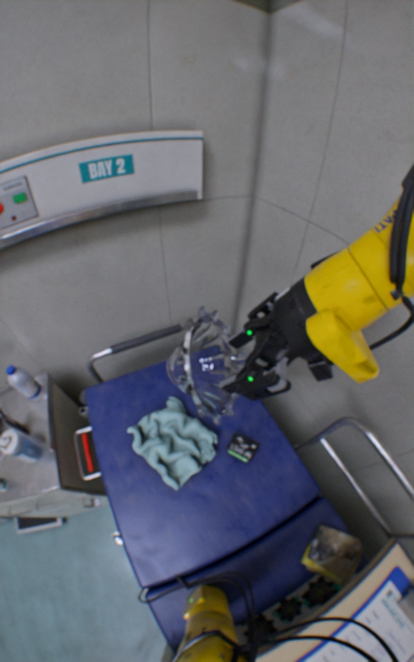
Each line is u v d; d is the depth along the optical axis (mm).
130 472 521
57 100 271
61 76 237
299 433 861
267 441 598
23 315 572
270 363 239
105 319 752
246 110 454
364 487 540
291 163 479
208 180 576
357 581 208
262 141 528
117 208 471
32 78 210
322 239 498
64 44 187
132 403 674
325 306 166
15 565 591
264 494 489
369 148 290
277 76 360
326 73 263
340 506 673
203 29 256
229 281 913
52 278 555
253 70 368
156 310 840
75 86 267
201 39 276
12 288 501
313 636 96
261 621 248
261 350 232
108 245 581
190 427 573
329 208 441
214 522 438
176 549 385
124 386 716
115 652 367
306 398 759
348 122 295
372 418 488
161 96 360
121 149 389
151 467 536
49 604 488
